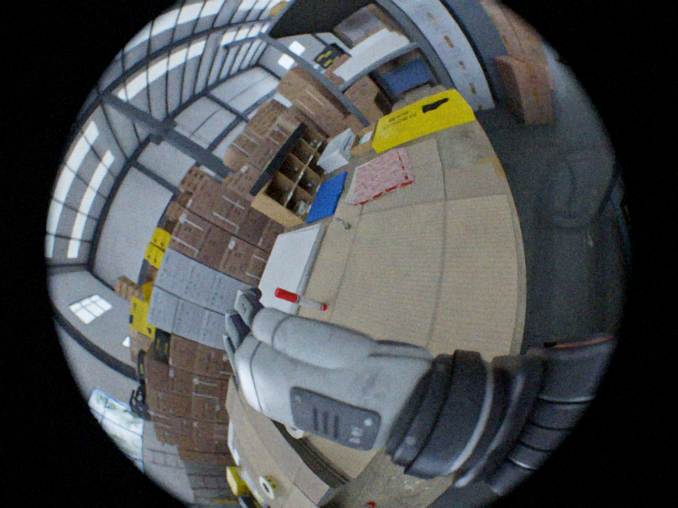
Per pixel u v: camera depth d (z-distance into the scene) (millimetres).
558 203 391
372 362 56
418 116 366
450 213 244
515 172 684
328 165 648
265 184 551
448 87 345
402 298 250
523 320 109
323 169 740
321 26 415
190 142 2919
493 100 863
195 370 1086
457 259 210
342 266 380
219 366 1298
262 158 1778
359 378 53
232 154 1560
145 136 3914
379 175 407
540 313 385
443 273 219
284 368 61
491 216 188
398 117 441
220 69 5520
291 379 57
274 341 67
